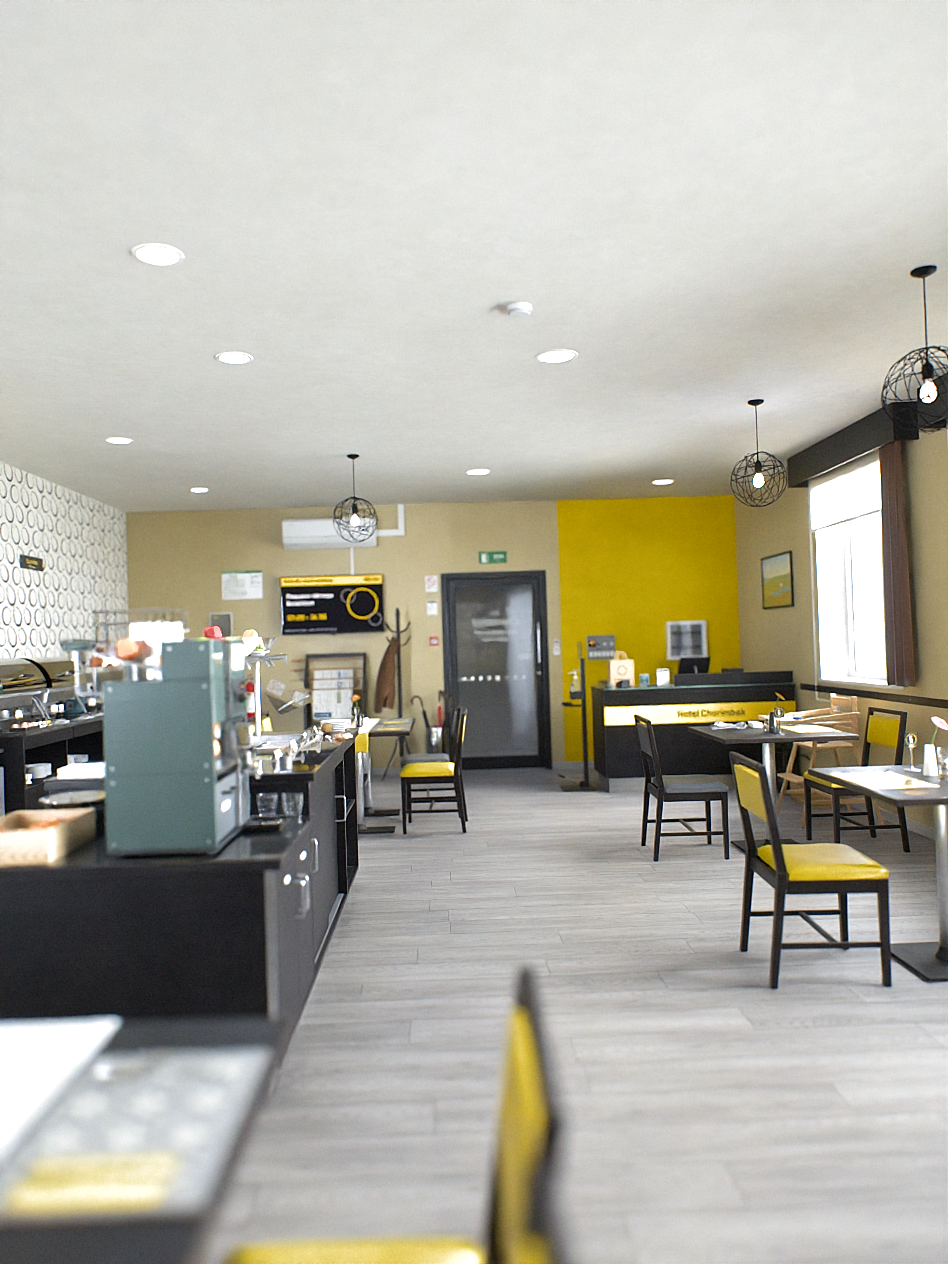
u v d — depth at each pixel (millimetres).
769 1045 2961
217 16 2081
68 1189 1022
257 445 6484
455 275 3591
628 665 8185
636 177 2870
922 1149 2343
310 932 3324
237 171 2758
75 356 4423
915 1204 2120
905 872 5008
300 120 2502
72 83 2308
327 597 9320
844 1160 2305
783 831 6135
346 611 9322
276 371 4764
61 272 3447
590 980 3572
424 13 2092
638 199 3014
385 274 3560
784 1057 2874
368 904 4715
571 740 9430
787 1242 2002
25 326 4000
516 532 9452
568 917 4389
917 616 5894
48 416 5518
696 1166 2299
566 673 9440
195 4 2040
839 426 6461
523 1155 1019
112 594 8932
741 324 4265
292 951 2945
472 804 7524
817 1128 2457
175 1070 1287
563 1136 961
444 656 9408
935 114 2570
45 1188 1025
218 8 2055
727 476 8367
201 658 2764
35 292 3629
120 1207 990
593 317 4110
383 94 2396
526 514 9458
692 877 5043
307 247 3298
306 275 3546
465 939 4112
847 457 6468
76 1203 998
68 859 2782
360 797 6524
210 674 2764
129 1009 2684
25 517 7119
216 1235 2087
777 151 2741
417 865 5512
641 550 9477
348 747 4755
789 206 3098
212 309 3869
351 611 9323
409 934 4207
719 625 9482
